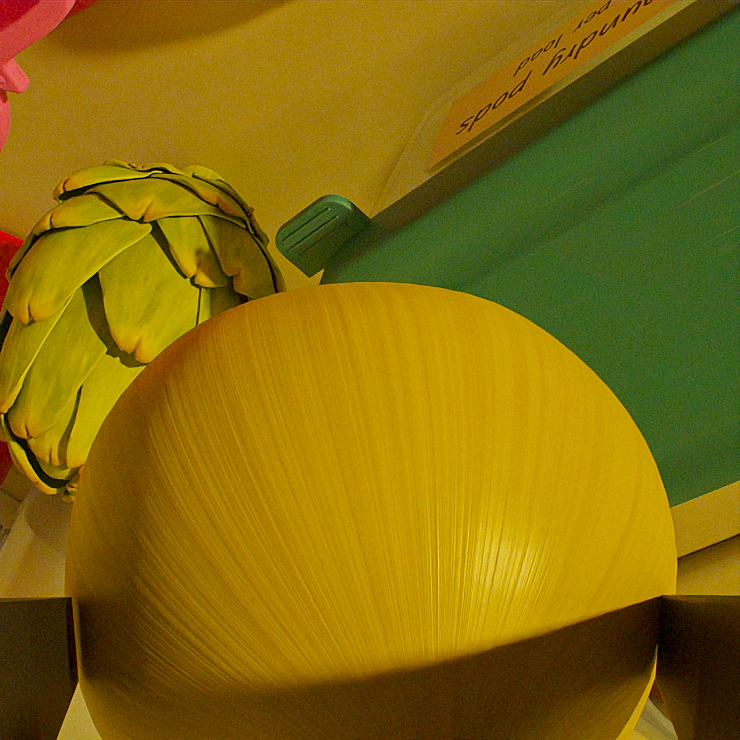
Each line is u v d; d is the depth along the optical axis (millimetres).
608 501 108
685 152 224
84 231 302
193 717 102
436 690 95
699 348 262
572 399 112
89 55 348
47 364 288
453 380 105
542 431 106
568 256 250
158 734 105
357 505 98
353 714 94
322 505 98
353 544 97
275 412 104
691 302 252
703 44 205
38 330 292
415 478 99
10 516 505
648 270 248
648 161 230
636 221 239
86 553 112
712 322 255
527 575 100
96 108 364
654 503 116
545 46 280
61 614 109
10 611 95
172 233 303
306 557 97
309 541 97
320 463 100
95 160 380
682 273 247
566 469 106
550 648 100
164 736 105
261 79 343
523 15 309
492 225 251
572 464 106
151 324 290
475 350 109
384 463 99
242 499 100
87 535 112
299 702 96
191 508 102
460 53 322
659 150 227
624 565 107
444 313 113
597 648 104
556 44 274
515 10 308
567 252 249
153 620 103
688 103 218
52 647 106
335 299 116
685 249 242
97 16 337
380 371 105
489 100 282
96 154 378
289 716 97
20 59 355
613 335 265
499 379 108
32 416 283
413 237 254
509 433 104
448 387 105
